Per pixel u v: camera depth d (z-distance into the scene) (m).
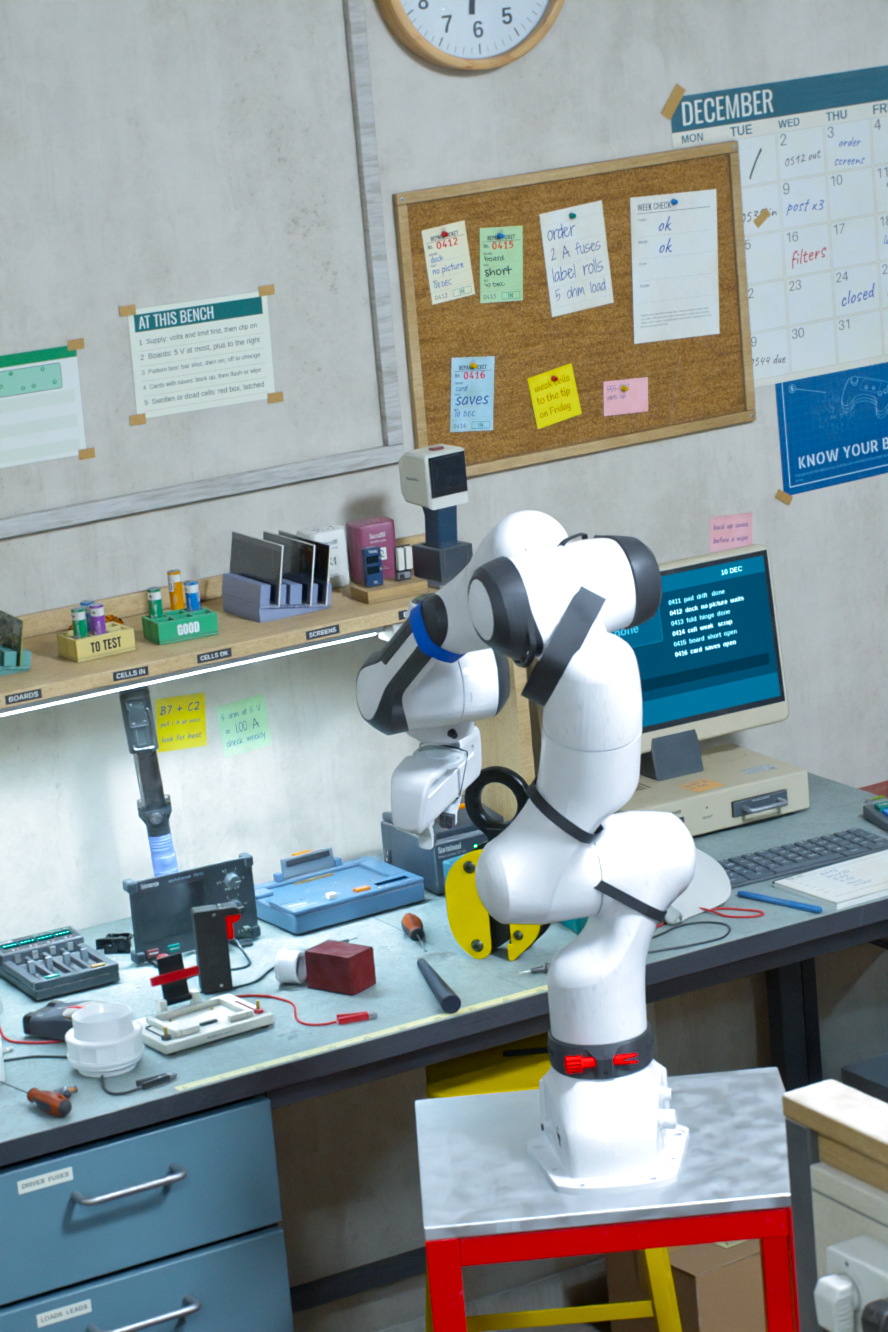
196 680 5.242
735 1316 5.461
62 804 5.172
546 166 5.380
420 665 4.401
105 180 5.043
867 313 5.705
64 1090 4.542
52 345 5.046
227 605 5.108
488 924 4.906
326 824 5.388
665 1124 4.297
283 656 5.305
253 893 5.070
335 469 5.276
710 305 5.551
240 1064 4.614
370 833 5.427
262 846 5.342
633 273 5.474
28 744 5.130
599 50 5.391
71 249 5.035
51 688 4.812
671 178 5.480
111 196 5.051
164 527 5.176
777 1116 4.418
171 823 5.262
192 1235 4.596
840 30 5.592
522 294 5.387
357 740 5.389
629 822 4.279
